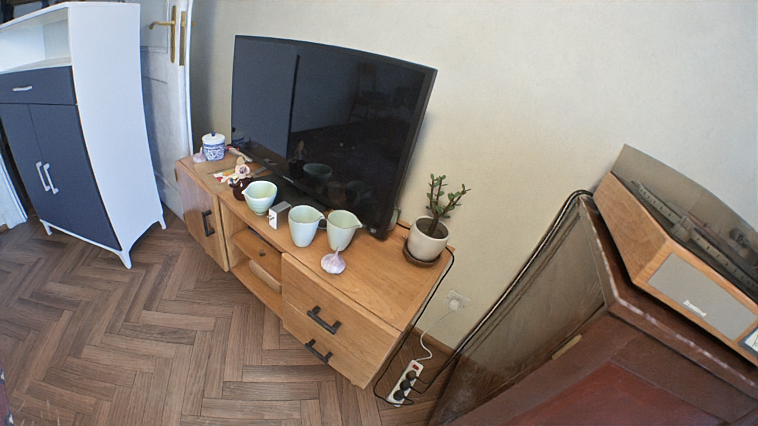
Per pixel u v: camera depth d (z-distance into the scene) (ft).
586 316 0.944
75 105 1.748
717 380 0.494
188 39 2.485
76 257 2.887
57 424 1.157
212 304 3.207
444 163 2.486
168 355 2.422
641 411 0.789
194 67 4.361
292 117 2.324
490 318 2.657
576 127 1.709
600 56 1.389
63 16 1.570
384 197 2.079
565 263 1.506
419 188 2.742
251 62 2.376
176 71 2.656
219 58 3.795
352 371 2.283
